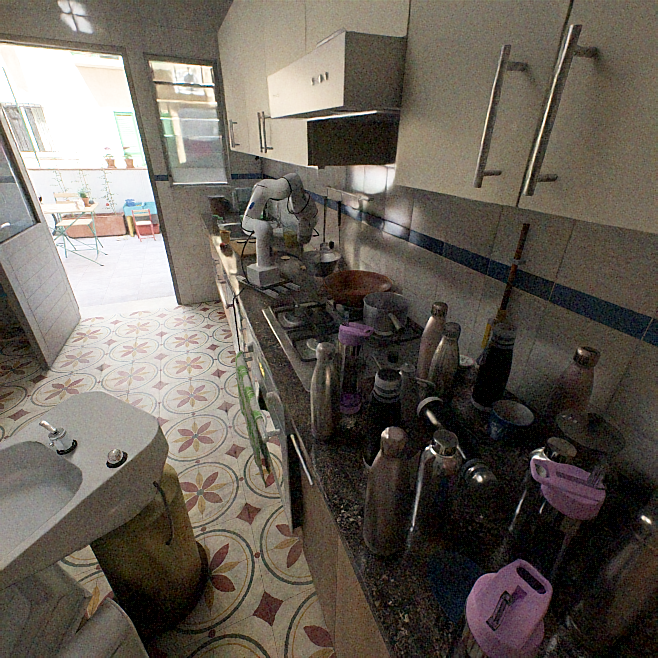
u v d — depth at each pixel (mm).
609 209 415
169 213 3277
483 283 1050
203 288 3704
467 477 686
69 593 833
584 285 784
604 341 766
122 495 896
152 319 3398
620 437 598
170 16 2706
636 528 426
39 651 804
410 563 606
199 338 3084
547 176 457
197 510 1665
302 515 1240
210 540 1544
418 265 1332
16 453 963
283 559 1476
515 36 487
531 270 896
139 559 1095
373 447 727
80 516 812
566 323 836
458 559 599
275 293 1602
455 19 575
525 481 600
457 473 570
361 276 1573
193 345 2979
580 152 434
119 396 2389
